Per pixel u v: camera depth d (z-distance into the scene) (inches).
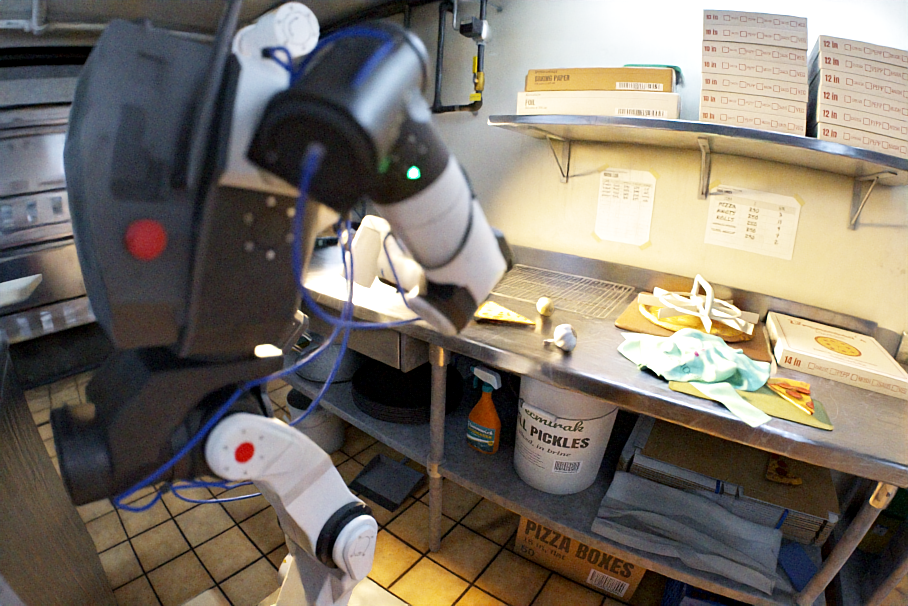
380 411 50.19
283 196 14.44
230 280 13.92
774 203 40.22
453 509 57.84
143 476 13.29
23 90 48.24
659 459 39.68
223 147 11.51
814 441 19.58
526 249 60.65
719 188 43.95
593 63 48.92
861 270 35.03
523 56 54.41
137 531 43.07
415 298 19.05
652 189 49.15
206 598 10.72
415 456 45.87
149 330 12.20
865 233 33.87
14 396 22.71
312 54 10.77
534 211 60.13
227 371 16.24
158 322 12.36
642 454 40.67
